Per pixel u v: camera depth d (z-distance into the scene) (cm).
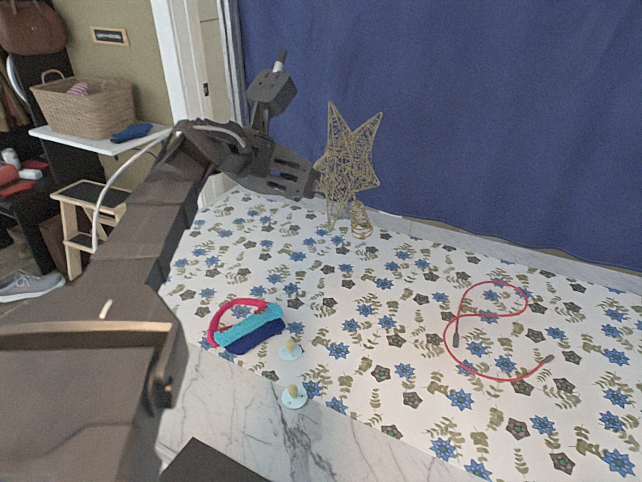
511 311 92.1
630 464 64.1
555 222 107.7
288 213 128.4
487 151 106.6
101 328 22.3
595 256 105.4
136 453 17.3
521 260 107.9
